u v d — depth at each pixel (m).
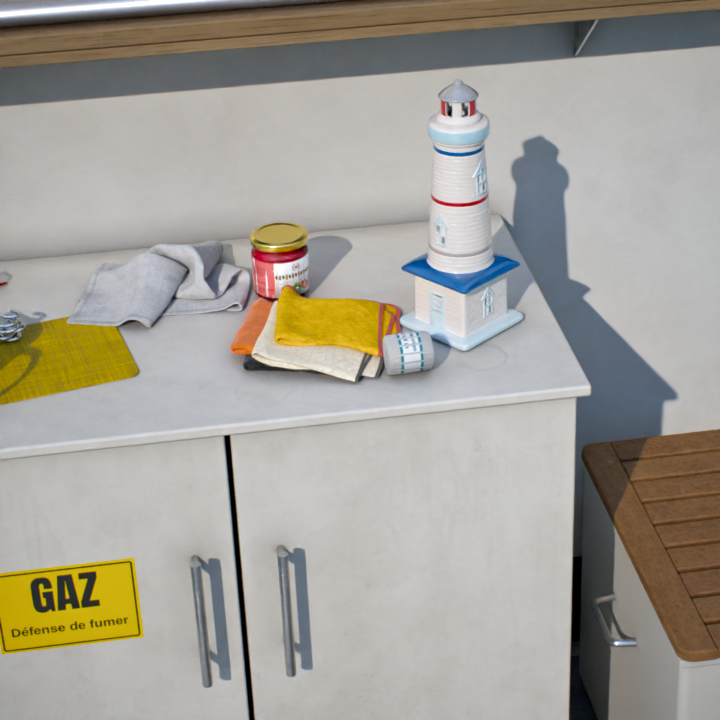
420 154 2.200
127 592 1.884
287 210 2.207
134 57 2.082
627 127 2.229
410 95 2.161
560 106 2.200
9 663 1.904
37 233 2.168
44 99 2.089
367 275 2.099
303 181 2.192
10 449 1.765
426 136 2.190
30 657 1.905
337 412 1.808
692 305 2.369
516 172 2.233
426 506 1.895
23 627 1.884
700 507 2.190
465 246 1.895
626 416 2.436
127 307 2.019
